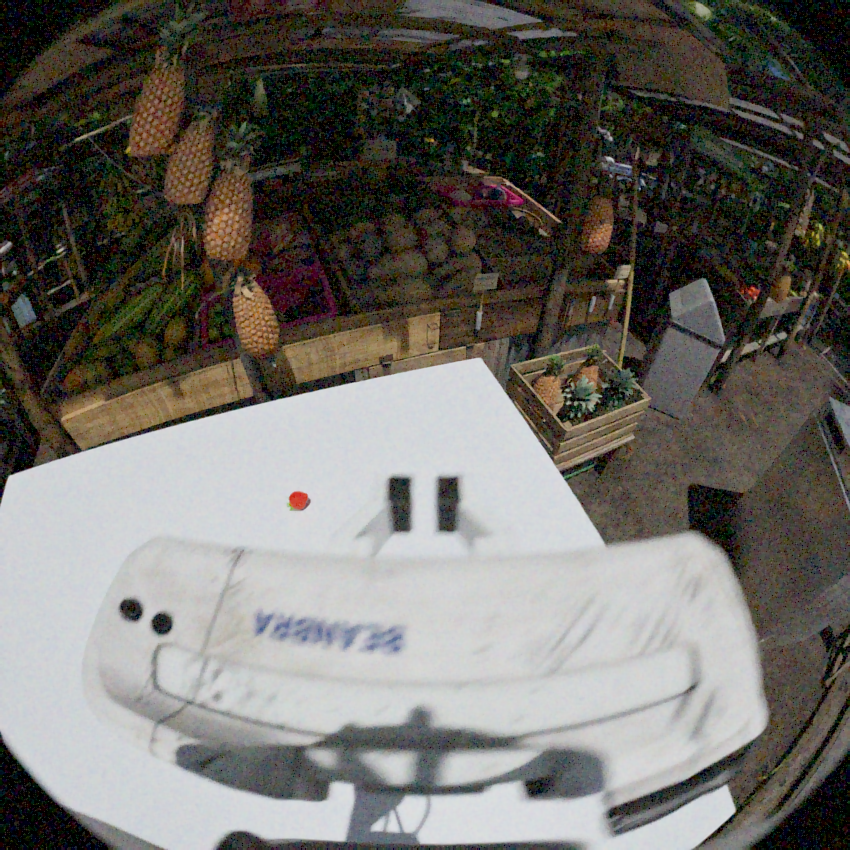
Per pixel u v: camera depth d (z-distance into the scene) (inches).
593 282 63.29
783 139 59.84
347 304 53.27
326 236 66.07
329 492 27.73
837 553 25.08
